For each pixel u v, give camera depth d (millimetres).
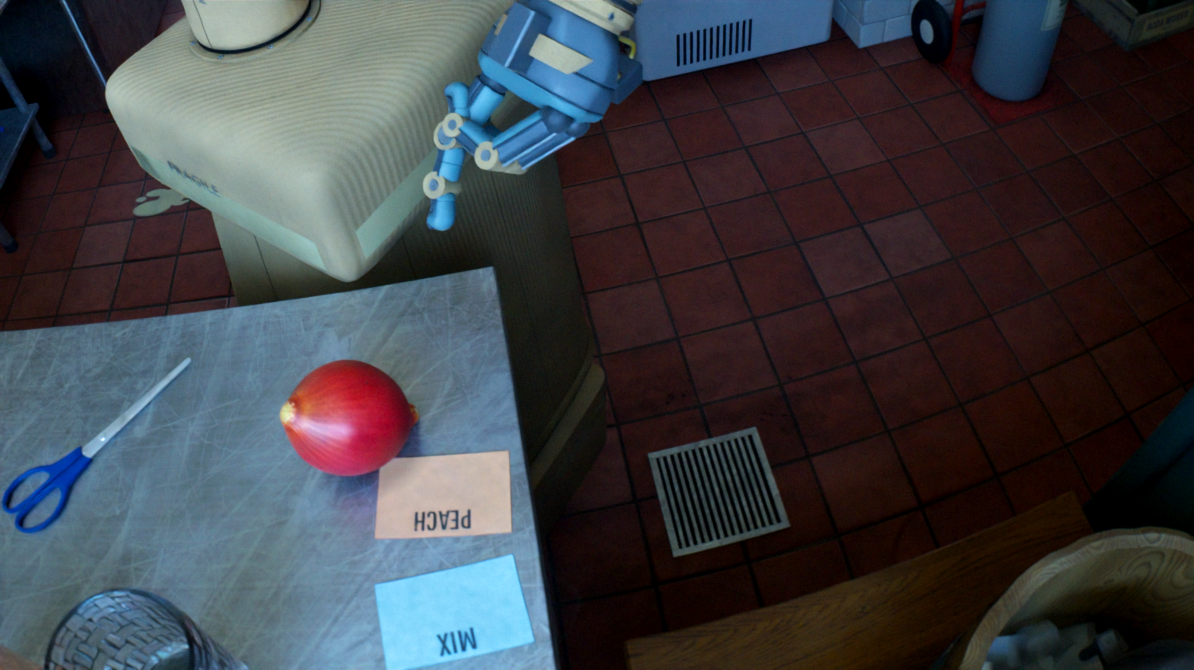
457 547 398
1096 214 1303
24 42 2307
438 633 356
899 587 600
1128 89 1529
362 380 434
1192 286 1075
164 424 507
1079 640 386
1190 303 1051
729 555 1049
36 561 426
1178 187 1260
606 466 1241
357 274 590
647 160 1823
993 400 1095
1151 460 529
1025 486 949
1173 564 326
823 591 627
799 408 1223
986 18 1621
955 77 1758
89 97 2430
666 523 1122
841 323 1334
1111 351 1062
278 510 439
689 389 1322
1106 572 364
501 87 430
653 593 1033
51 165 2335
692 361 1367
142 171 2215
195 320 582
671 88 2009
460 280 563
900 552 952
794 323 1366
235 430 494
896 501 1023
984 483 986
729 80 1978
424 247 767
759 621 624
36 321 1804
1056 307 1182
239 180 590
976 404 1103
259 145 567
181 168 661
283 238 602
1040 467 962
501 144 407
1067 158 1446
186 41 692
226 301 1753
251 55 643
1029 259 1289
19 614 394
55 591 407
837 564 977
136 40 2594
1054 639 396
